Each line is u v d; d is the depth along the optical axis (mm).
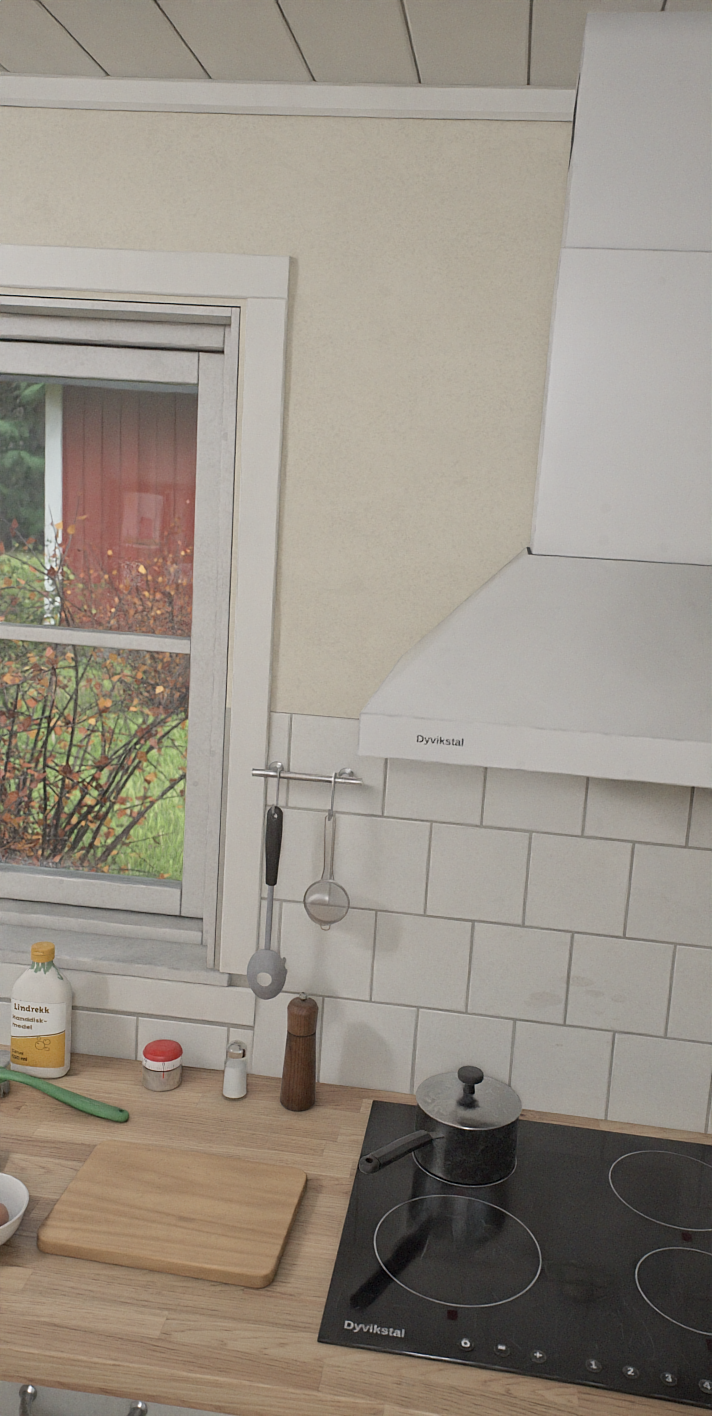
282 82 1582
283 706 1747
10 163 1663
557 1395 1236
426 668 1275
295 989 1820
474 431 1638
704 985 1729
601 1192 1583
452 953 1775
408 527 1674
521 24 1349
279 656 1734
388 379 1642
